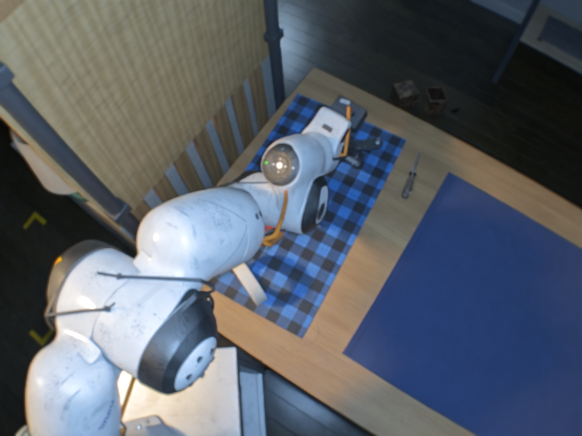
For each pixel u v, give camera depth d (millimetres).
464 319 850
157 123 803
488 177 976
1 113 489
